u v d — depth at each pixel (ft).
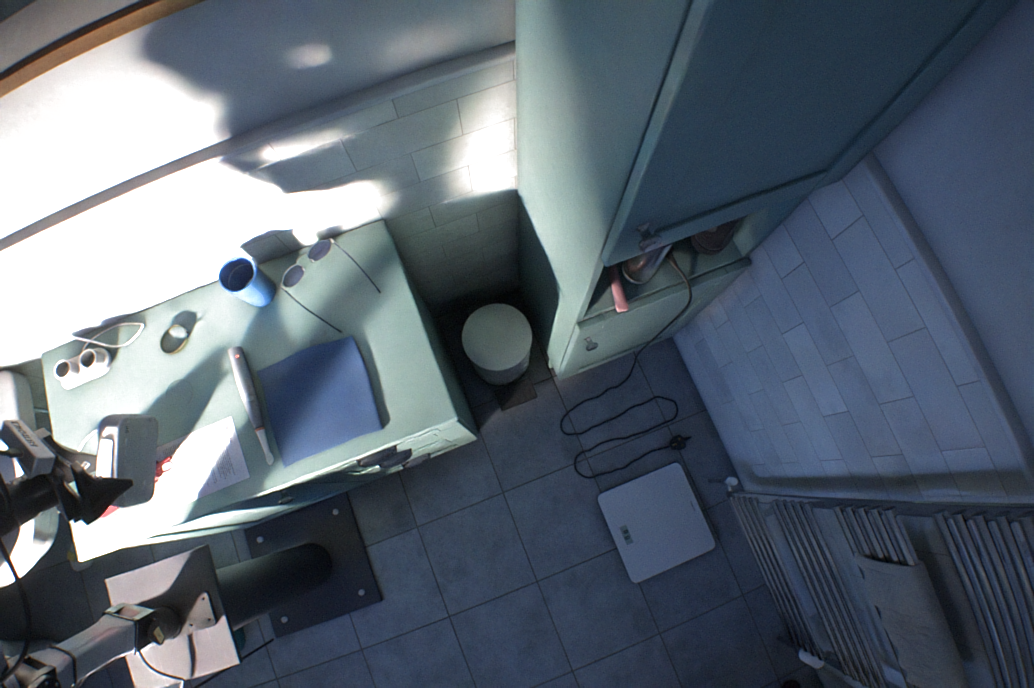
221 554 5.650
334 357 3.436
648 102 1.565
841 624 3.821
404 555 5.668
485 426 6.006
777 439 4.541
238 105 2.406
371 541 5.702
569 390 6.107
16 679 1.892
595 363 5.642
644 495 5.749
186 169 2.532
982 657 2.764
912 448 2.939
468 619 5.510
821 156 2.351
